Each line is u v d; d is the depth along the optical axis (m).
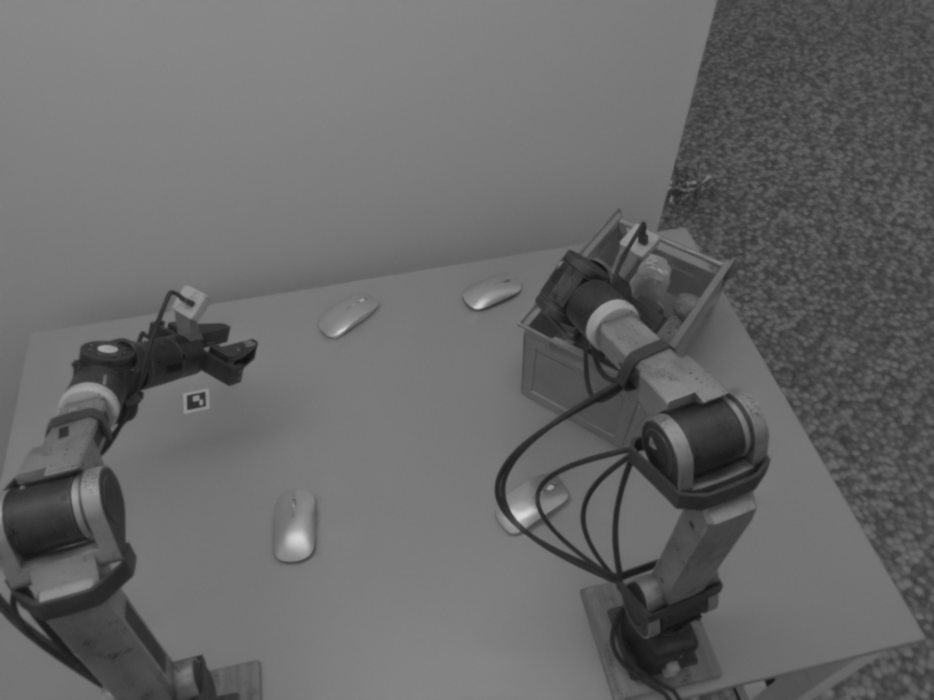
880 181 2.664
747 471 0.649
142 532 1.050
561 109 1.274
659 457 0.644
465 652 0.941
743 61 3.167
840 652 0.934
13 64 1.016
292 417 1.167
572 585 0.993
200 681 0.764
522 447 0.750
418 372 1.218
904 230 2.505
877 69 3.112
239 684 0.910
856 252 2.444
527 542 1.032
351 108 1.184
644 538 1.033
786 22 3.361
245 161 1.217
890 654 1.657
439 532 1.043
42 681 0.928
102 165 1.165
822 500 1.064
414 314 1.296
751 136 2.841
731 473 0.647
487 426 1.151
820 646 0.939
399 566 1.013
